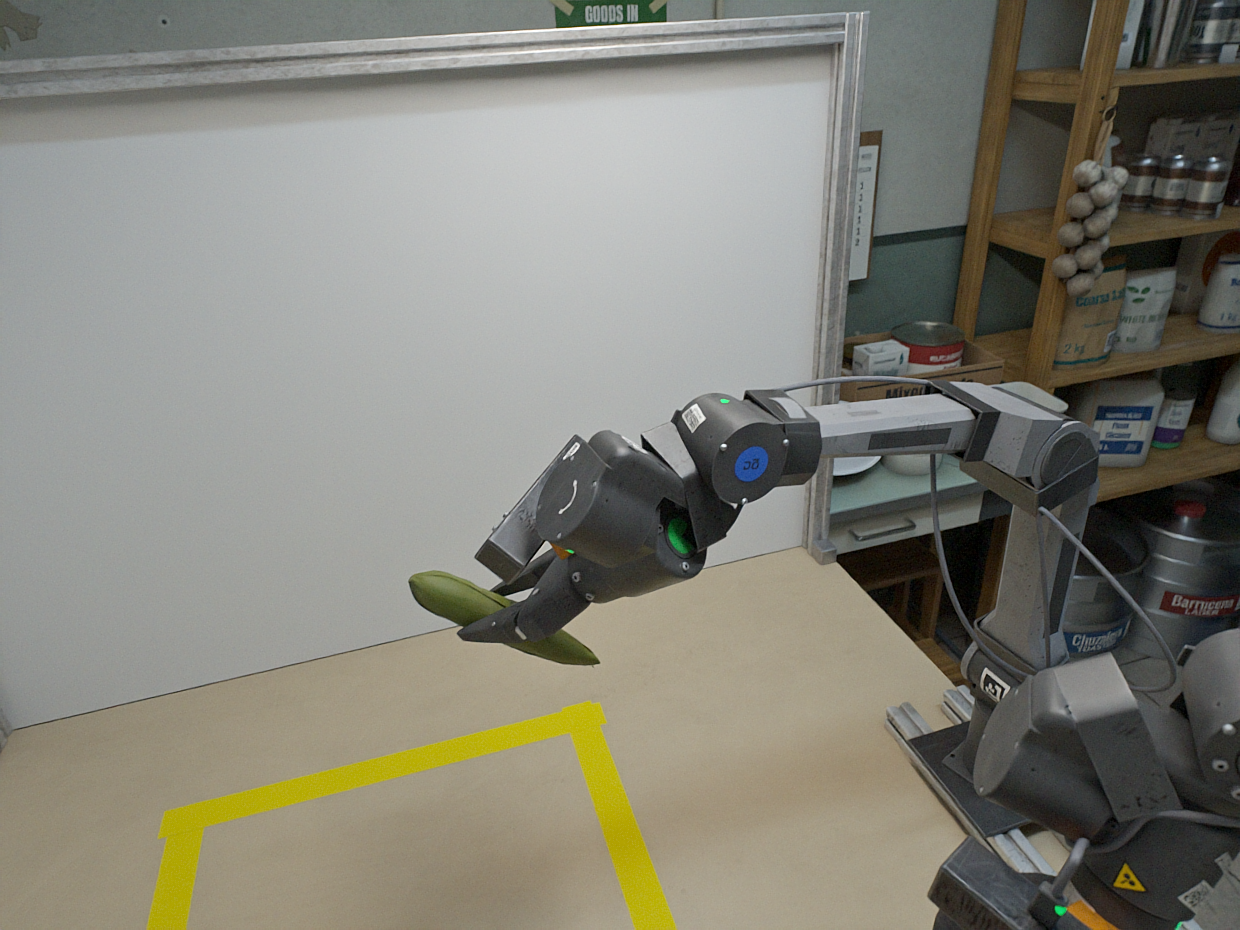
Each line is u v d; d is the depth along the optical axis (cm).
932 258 189.0
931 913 74.7
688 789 88.2
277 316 89.0
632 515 47.4
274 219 84.6
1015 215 184.0
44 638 97.2
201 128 79.1
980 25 167.2
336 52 77.2
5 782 93.9
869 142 167.2
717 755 92.1
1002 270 196.3
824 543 123.5
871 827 82.9
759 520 123.0
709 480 48.6
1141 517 223.6
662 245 98.8
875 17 160.2
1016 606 72.6
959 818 82.8
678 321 104.0
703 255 101.0
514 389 101.3
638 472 47.1
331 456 98.0
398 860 82.3
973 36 167.8
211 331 87.6
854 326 191.1
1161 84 186.0
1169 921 37.6
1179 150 185.0
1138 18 153.8
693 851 81.5
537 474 107.7
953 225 186.7
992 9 166.4
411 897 78.7
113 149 77.7
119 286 83.1
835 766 89.9
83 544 93.6
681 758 92.0
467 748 94.8
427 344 95.5
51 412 86.4
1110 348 182.4
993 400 59.3
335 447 97.6
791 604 115.2
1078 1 171.1
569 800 87.7
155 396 88.8
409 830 85.4
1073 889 39.8
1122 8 141.0
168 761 95.4
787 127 97.0
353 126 83.0
